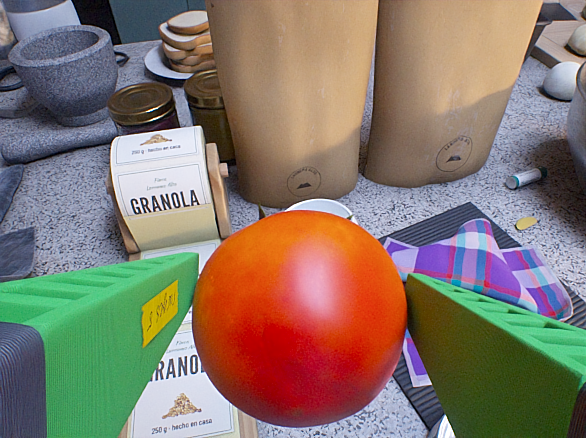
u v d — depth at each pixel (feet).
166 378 1.008
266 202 1.478
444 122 1.343
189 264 0.339
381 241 1.353
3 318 0.169
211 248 1.303
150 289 0.248
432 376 0.285
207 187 1.171
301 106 1.221
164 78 2.241
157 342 0.271
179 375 1.012
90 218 1.480
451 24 1.162
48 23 1.963
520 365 0.180
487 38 1.206
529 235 1.371
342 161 1.387
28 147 1.664
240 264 0.308
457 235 1.180
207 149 1.271
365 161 1.675
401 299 0.332
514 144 1.735
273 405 0.292
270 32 1.080
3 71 2.289
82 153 1.766
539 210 1.453
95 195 1.569
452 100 1.312
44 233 1.433
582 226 1.393
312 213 0.341
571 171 1.602
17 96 2.154
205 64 2.201
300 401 0.286
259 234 0.321
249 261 0.305
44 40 1.879
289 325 0.279
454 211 1.443
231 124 1.320
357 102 1.288
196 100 1.469
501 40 1.226
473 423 0.218
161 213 1.190
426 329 0.308
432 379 0.285
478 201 1.493
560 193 1.513
